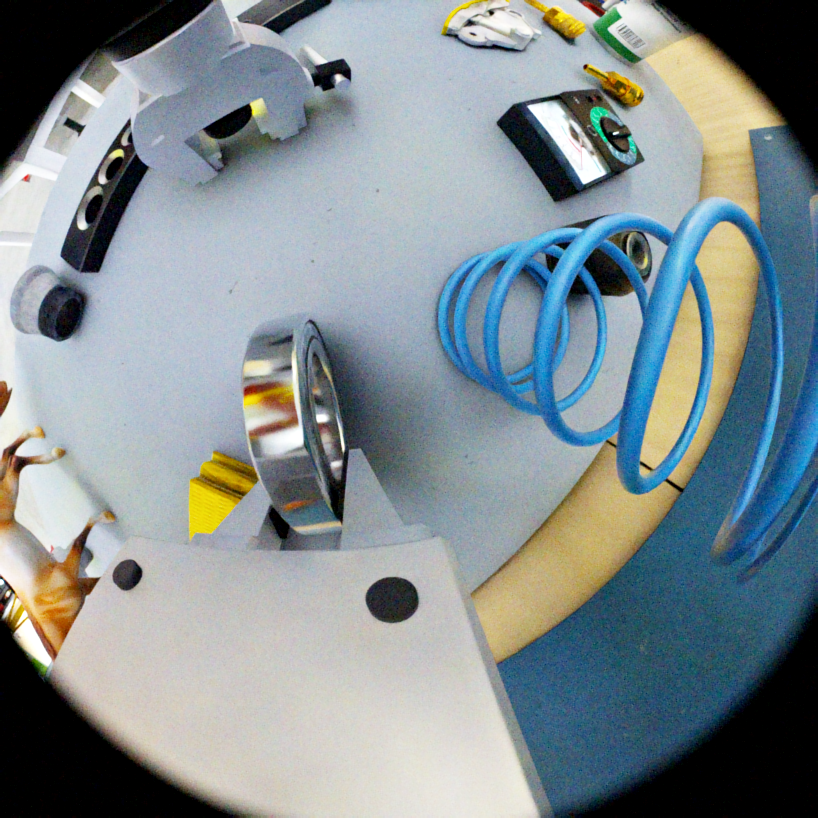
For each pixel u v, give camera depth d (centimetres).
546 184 11.7
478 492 17.4
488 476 17.1
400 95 9.1
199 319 11.2
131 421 11.6
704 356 5.6
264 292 11.5
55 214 5.2
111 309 9.4
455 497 17.2
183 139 5.2
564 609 14.8
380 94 8.9
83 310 8.7
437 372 14.3
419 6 5.5
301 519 6.6
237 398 12.8
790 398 5.4
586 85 9.2
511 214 12.3
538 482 18.3
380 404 14.3
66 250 5.9
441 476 16.4
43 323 5.6
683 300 16.7
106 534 13.2
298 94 6.4
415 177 11.0
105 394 10.6
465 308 10.5
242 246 10.6
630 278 7.6
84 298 8.5
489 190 11.8
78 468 11.1
